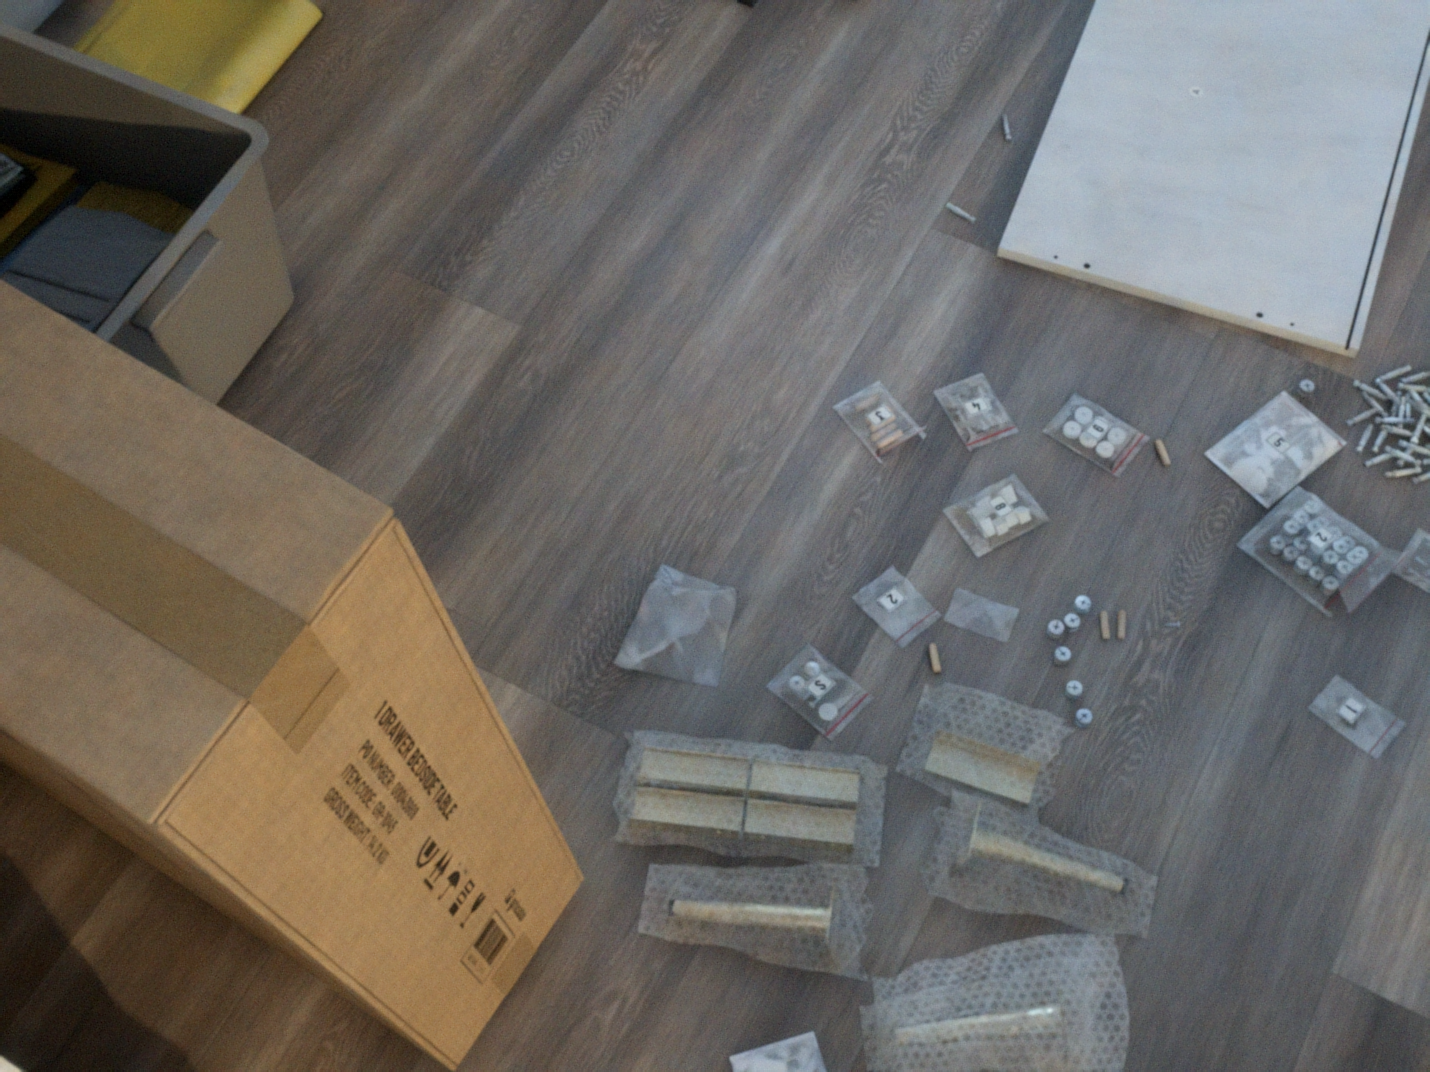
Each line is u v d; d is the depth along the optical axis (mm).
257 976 1590
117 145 1895
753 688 1725
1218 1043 1549
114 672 912
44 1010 1578
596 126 2091
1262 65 2103
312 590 925
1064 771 1677
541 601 1776
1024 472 1844
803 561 1795
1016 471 1844
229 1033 1565
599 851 1644
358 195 2044
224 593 926
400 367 1922
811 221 2015
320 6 2197
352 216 2028
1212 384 1895
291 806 1007
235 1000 1580
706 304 1958
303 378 1916
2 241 1874
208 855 948
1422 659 1730
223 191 1722
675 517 1823
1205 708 1708
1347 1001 1565
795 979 1582
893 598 1764
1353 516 1812
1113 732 1696
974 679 1726
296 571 930
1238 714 1704
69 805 1588
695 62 2140
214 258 1721
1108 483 1836
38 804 1675
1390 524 1806
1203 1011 1563
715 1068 1544
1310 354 1913
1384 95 2076
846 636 1752
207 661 910
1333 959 1584
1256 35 2127
